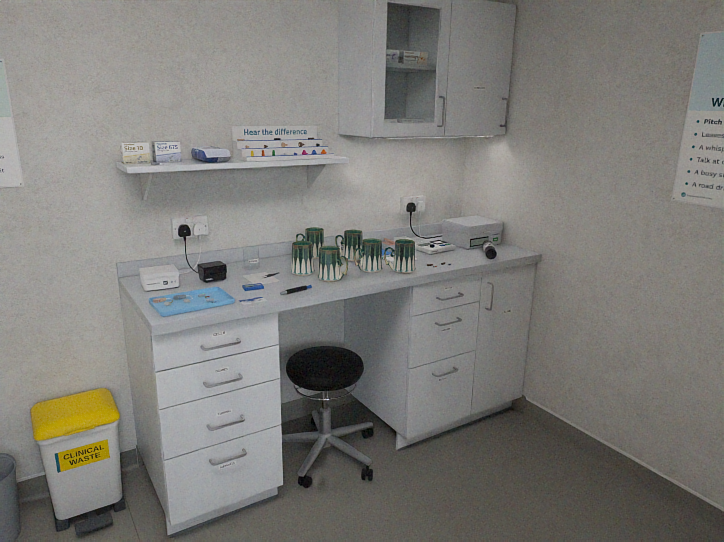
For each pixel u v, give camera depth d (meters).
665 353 2.278
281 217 2.597
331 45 2.513
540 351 2.841
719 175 2.004
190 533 2.143
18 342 2.137
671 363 2.263
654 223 2.240
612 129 2.335
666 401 2.304
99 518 2.162
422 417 2.611
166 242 2.342
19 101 1.946
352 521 2.219
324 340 2.907
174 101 2.218
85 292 2.221
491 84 2.680
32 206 2.048
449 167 3.063
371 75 2.343
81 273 2.195
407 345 2.473
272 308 2.007
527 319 2.845
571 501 2.352
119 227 2.227
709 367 2.137
